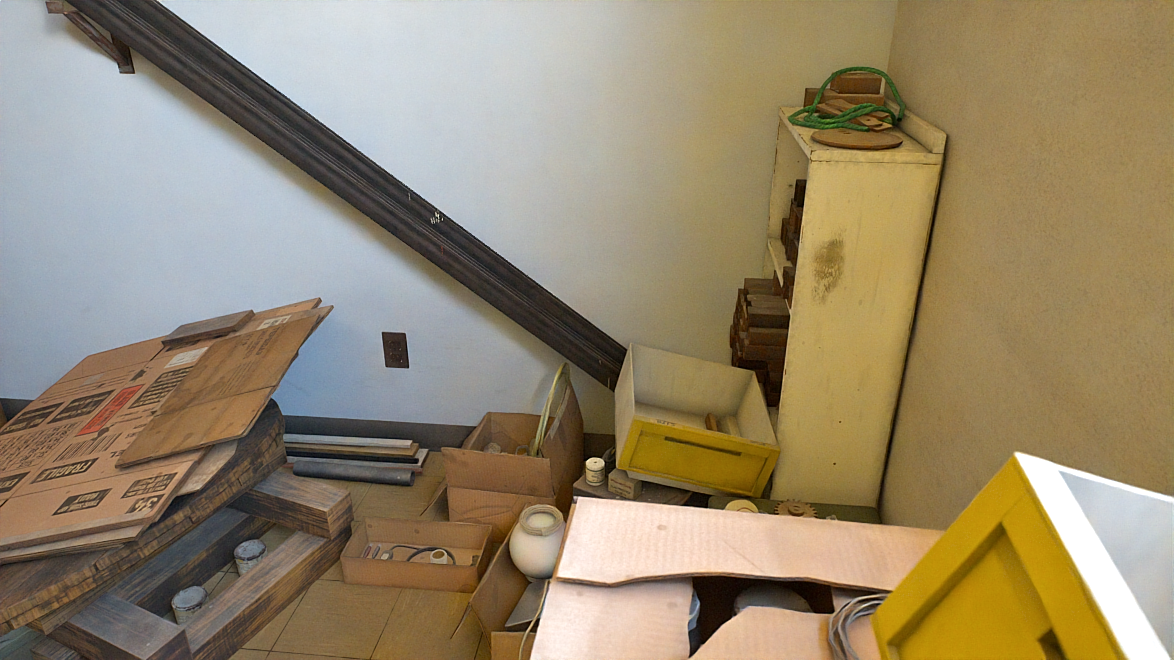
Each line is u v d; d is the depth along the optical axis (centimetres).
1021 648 32.8
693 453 166.9
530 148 203.9
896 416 166.8
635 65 192.7
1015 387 111.3
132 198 221.1
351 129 206.5
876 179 144.7
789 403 165.8
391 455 238.7
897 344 157.8
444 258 202.8
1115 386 86.8
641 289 217.2
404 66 198.4
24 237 229.8
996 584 35.2
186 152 213.8
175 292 232.4
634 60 192.3
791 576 66.7
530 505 194.7
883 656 40.8
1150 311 81.2
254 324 214.3
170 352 216.4
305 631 178.9
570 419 218.8
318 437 242.9
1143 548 38.4
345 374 238.4
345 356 235.7
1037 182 107.7
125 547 146.4
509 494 199.4
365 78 200.6
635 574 67.8
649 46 190.6
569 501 210.1
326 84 202.3
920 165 142.9
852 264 151.9
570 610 65.7
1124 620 28.6
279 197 216.6
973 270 128.7
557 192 208.1
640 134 199.6
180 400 181.6
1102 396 89.3
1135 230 84.5
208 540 193.8
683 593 68.1
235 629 171.7
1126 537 38.0
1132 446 83.2
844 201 147.0
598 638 63.1
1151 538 37.9
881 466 169.9
